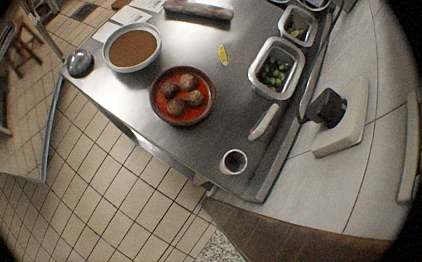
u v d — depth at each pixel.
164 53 0.501
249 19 0.553
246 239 0.246
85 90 0.465
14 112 0.773
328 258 0.090
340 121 0.182
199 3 0.517
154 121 0.449
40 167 1.026
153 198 1.199
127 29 0.472
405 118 0.091
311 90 0.377
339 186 0.150
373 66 0.167
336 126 0.186
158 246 1.110
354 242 0.077
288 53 0.471
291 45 0.452
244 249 0.227
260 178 0.350
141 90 0.469
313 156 0.243
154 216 1.166
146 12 0.547
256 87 0.447
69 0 1.734
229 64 0.499
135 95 0.465
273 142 0.414
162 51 0.503
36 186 1.151
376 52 0.166
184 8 0.514
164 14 0.545
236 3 0.574
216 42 0.518
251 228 0.257
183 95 0.448
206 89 0.455
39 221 1.072
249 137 0.431
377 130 0.127
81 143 1.271
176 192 1.216
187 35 0.522
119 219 1.145
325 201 0.159
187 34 0.523
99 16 1.621
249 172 0.426
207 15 0.523
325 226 0.135
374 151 0.121
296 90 0.458
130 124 0.445
